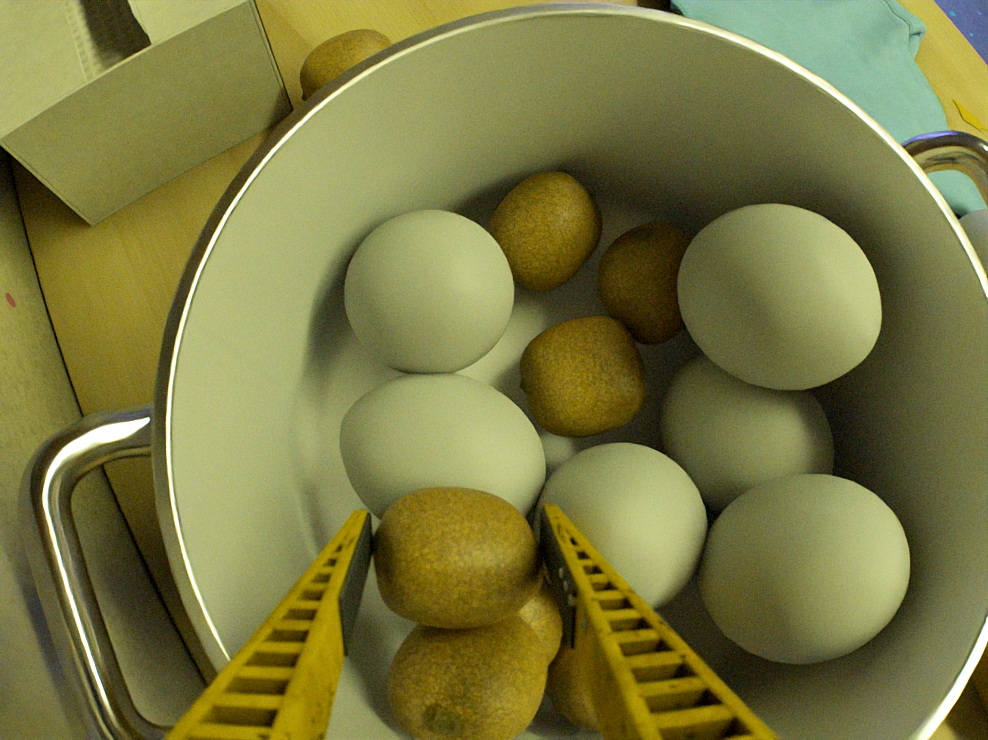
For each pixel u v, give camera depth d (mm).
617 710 97
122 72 209
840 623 157
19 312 241
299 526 241
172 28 209
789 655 171
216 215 146
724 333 192
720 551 189
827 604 157
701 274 197
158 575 247
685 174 243
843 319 169
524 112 214
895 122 308
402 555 161
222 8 213
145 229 279
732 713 88
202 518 145
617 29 174
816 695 178
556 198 237
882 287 203
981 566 149
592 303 280
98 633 123
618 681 99
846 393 240
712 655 248
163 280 275
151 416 148
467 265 201
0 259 240
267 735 84
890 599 156
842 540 160
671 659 105
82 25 231
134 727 119
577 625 133
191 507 140
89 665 118
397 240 207
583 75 196
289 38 308
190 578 128
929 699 136
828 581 158
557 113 218
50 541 123
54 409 238
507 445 207
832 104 171
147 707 191
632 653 112
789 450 210
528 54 183
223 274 156
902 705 143
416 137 203
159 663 217
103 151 239
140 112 234
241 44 234
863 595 155
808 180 204
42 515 124
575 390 232
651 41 178
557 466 264
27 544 122
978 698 257
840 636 159
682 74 190
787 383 190
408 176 223
